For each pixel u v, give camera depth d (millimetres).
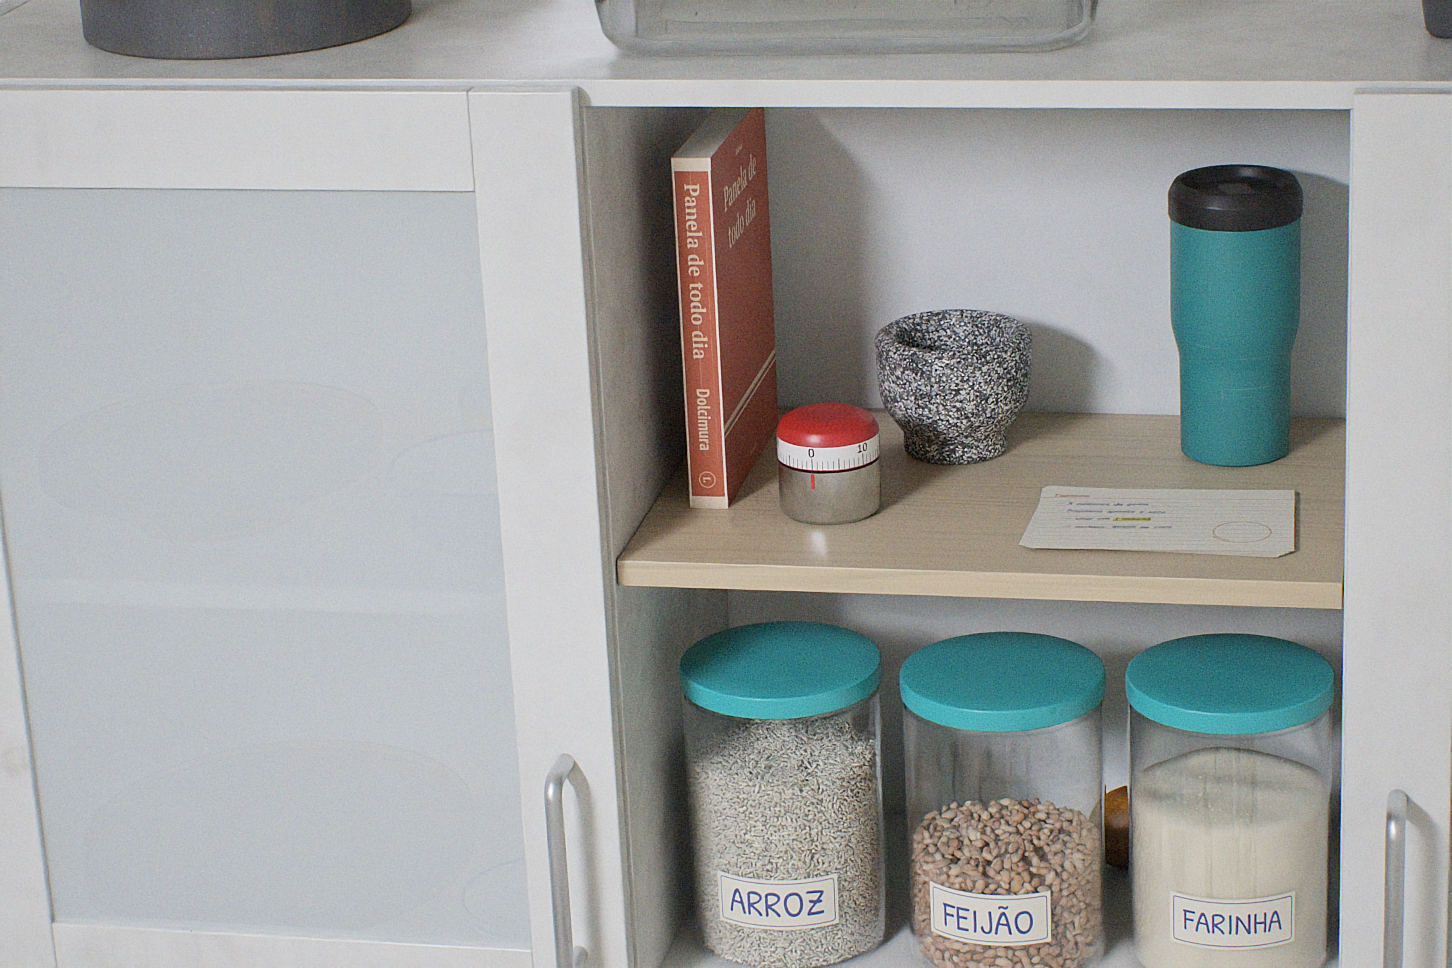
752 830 2110
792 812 2100
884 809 2155
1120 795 2240
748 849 2115
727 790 2111
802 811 2103
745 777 2108
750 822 2108
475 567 2095
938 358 2104
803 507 2052
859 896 2143
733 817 2115
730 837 2121
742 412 2122
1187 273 2084
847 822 2117
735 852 2122
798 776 2117
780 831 2105
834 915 2129
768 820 2105
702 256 2036
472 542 2059
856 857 2133
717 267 2041
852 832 2124
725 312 2067
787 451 2047
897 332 2160
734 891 2128
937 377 2107
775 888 2116
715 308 2046
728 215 2068
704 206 2025
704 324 2050
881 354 2132
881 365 2137
